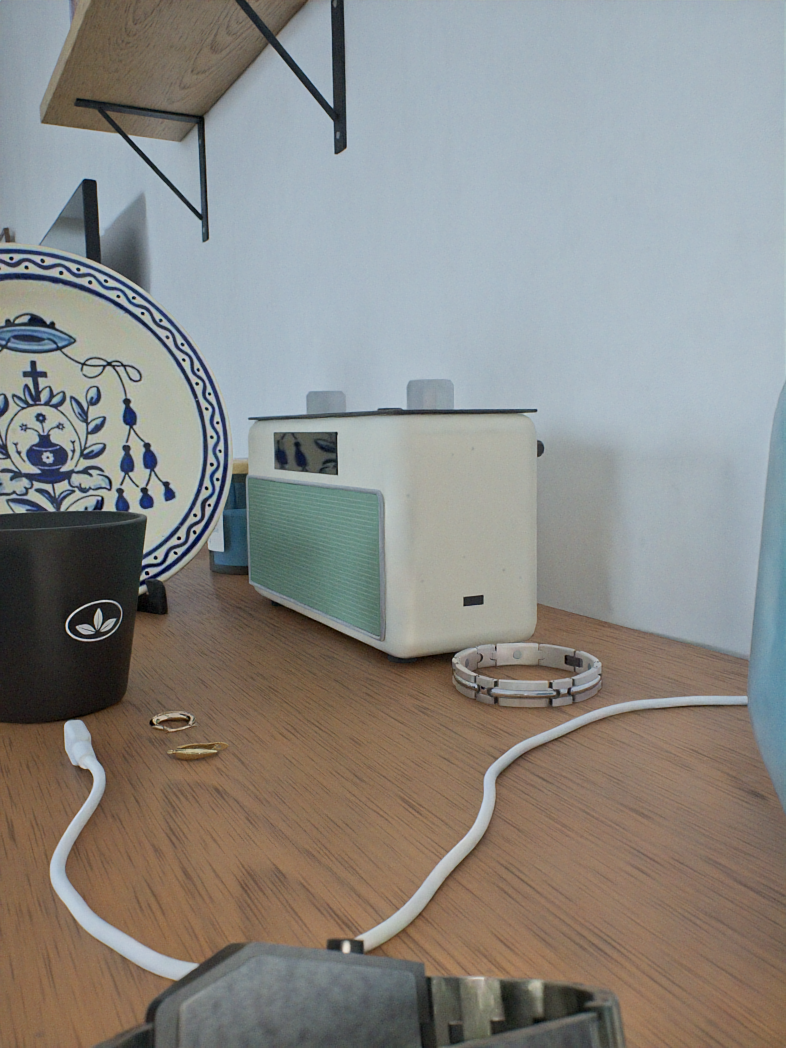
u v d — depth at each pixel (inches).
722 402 20.15
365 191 34.86
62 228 72.51
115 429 26.68
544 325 25.58
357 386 36.53
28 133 117.80
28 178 120.89
